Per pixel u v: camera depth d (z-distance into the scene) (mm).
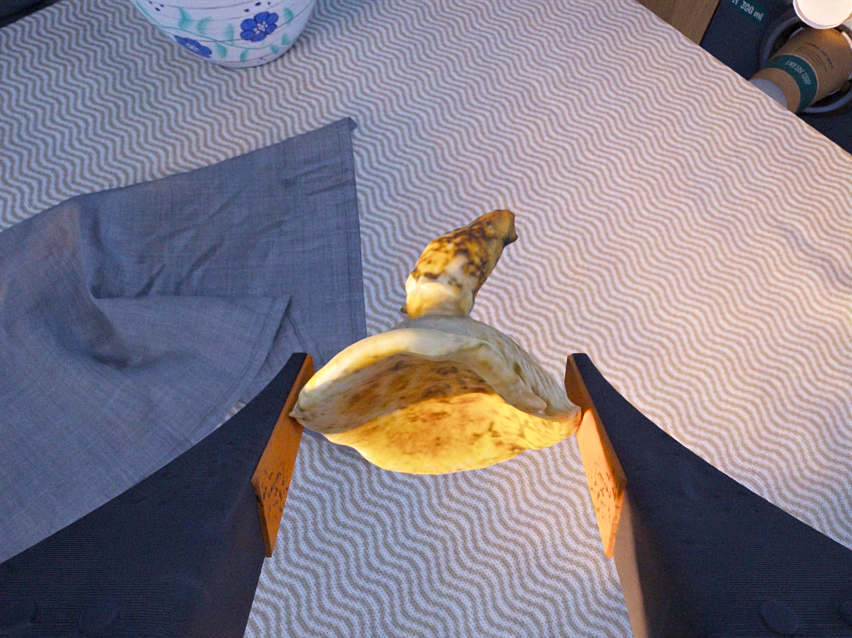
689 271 535
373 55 638
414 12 666
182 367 476
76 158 575
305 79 622
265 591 422
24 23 648
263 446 114
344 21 658
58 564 86
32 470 453
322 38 647
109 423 468
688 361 499
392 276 528
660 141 596
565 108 612
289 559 431
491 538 439
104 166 572
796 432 476
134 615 79
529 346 502
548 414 120
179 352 488
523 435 147
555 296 522
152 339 487
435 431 150
